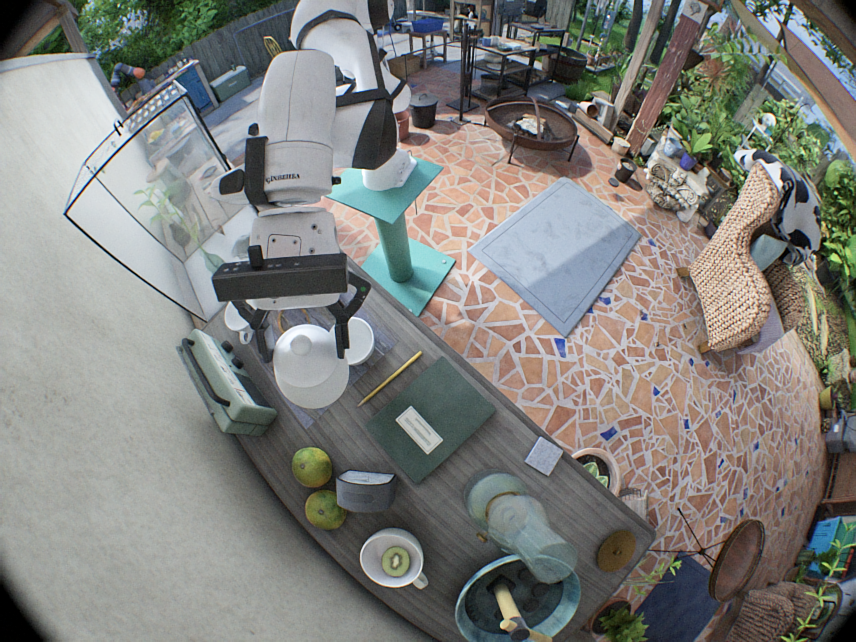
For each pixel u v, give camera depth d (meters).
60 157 0.231
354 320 0.567
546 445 0.517
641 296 1.592
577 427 1.302
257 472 0.510
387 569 0.381
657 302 1.577
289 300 0.278
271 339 0.308
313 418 0.543
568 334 1.491
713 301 1.292
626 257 1.701
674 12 2.510
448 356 0.598
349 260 0.700
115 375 0.283
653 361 1.422
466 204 1.855
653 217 1.877
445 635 0.352
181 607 0.113
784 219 0.842
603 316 1.538
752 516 0.898
